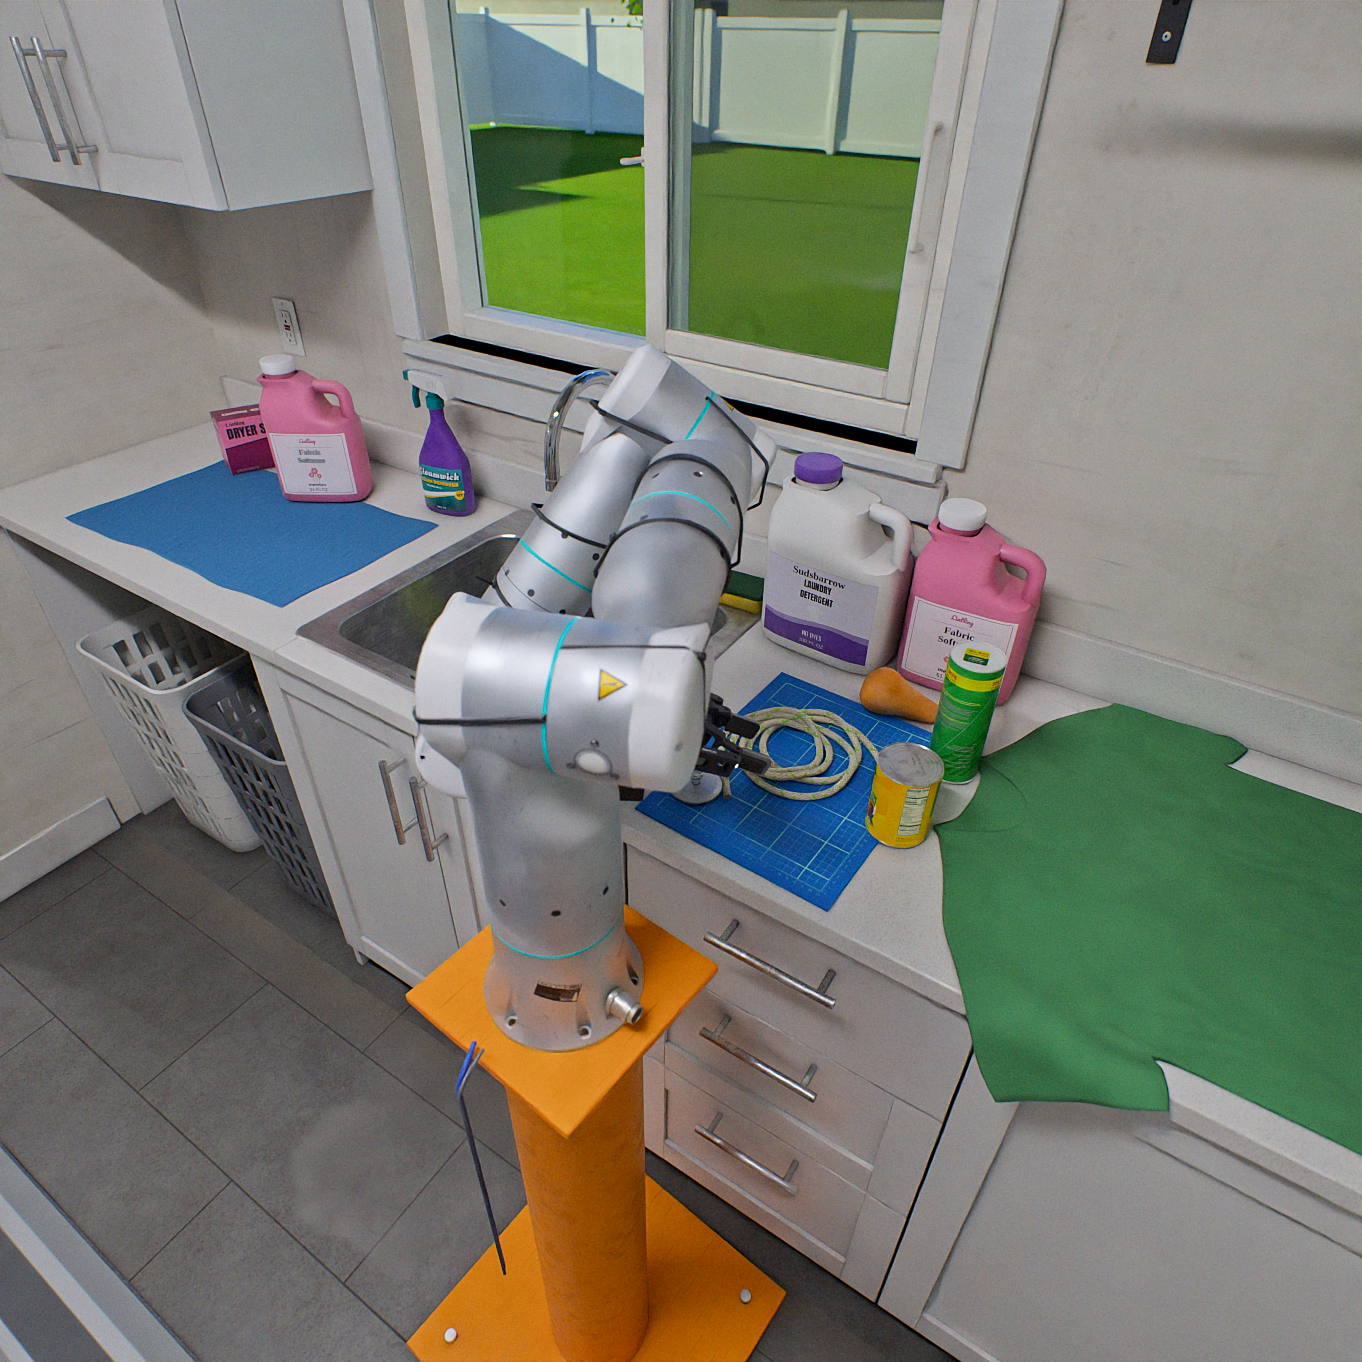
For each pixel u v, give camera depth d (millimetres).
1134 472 1139
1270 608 1130
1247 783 1153
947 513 1179
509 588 940
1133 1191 937
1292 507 1062
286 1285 1481
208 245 1938
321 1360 1399
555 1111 786
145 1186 1603
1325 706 1146
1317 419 1005
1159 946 945
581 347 1597
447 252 1657
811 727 1207
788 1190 1258
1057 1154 975
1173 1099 816
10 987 1926
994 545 1186
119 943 2021
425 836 1336
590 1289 1177
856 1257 1338
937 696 1301
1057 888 1007
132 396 1985
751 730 1016
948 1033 962
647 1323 1432
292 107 1413
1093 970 920
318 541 1657
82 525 1695
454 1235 1545
